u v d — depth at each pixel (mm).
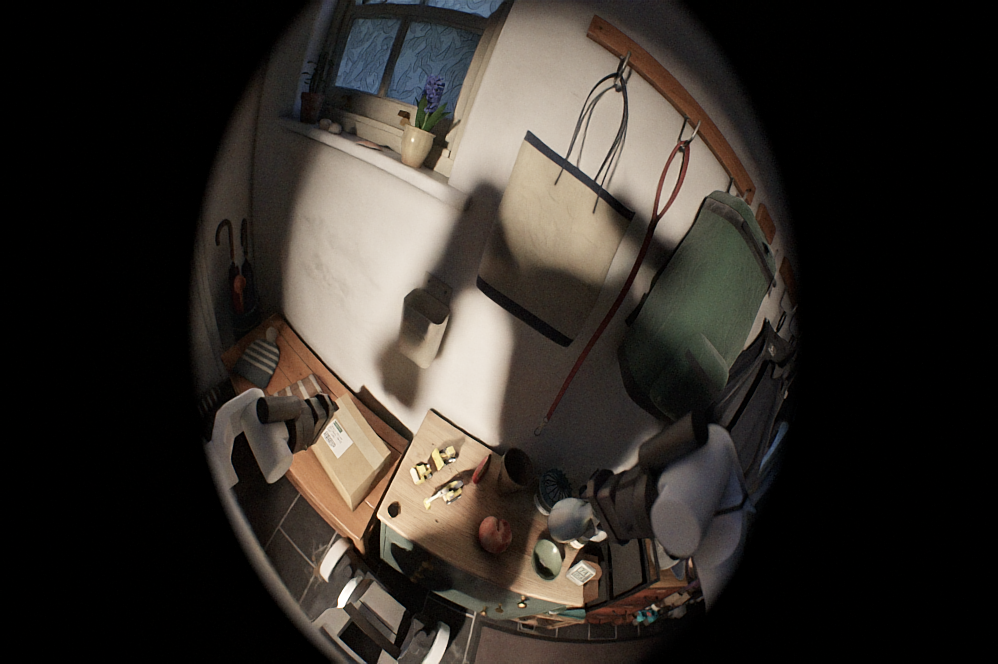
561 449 747
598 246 413
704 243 320
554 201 402
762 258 233
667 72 304
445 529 526
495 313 628
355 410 715
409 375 781
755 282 253
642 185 435
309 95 470
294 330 914
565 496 641
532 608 575
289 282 808
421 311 669
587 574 499
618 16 300
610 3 291
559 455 759
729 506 139
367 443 662
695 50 262
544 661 663
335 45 506
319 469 600
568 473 785
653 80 324
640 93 360
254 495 581
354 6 440
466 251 587
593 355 605
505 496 676
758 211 329
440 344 703
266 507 597
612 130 412
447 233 582
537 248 438
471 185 528
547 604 529
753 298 265
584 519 387
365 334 771
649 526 191
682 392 353
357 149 501
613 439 689
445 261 609
